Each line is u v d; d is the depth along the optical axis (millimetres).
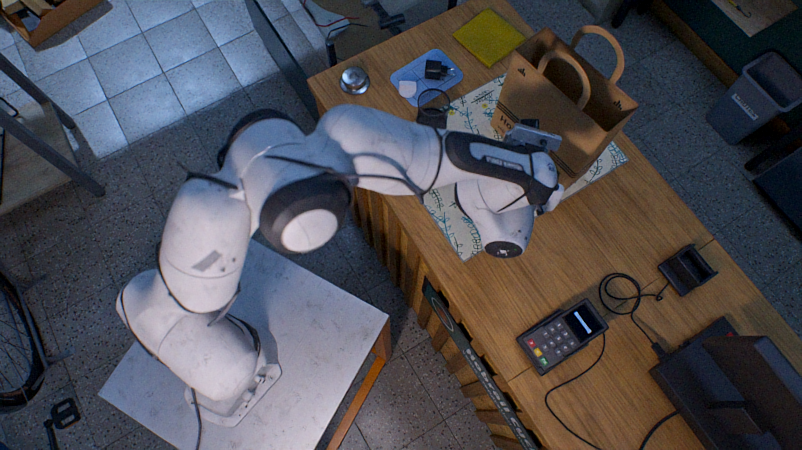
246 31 2585
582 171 1218
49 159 1905
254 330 1007
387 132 649
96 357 2010
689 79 2514
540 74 1044
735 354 880
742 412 943
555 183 828
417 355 2029
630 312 1168
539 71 1041
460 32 1435
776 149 2145
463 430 1932
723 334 1126
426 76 1375
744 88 2142
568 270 1206
